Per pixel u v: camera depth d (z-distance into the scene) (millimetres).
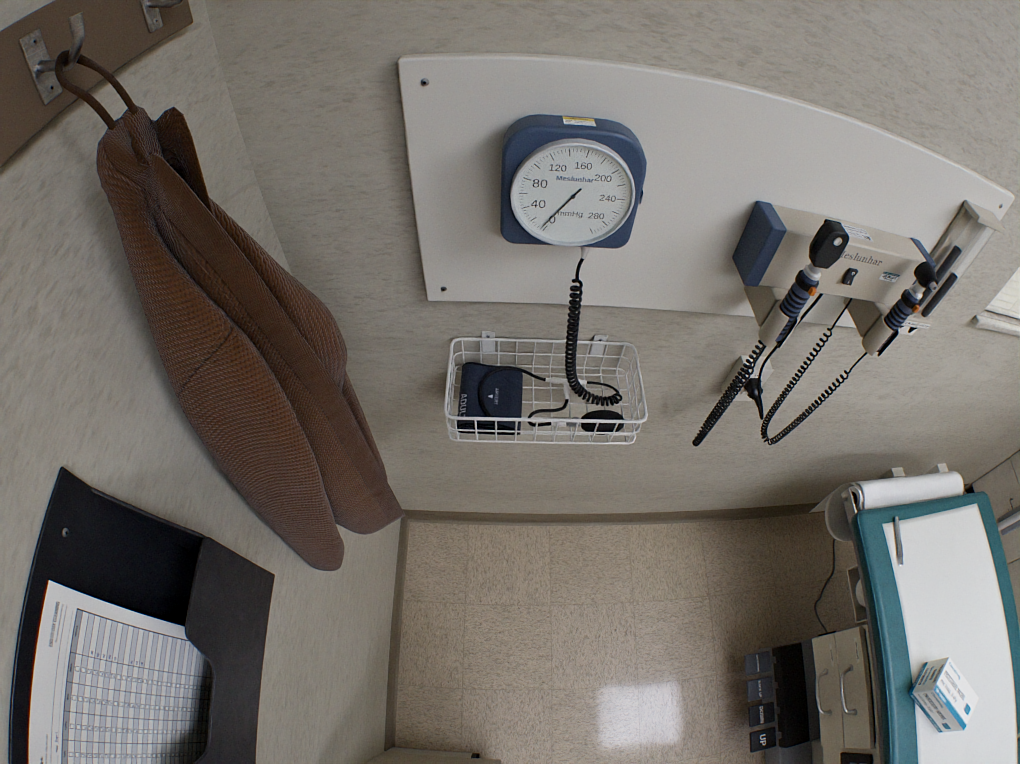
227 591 391
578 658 1461
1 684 147
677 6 372
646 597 1583
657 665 1443
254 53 402
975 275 625
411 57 420
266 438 437
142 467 365
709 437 1173
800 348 855
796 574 1613
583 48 426
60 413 258
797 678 1225
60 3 146
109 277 308
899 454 1320
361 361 912
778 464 1334
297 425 448
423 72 433
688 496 1535
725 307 739
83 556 266
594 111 473
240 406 396
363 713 1026
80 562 261
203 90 388
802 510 1745
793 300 560
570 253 658
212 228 291
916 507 979
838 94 422
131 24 231
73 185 242
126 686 270
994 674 675
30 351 223
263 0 349
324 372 479
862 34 346
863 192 516
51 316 243
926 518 956
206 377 360
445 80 443
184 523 431
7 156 158
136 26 238
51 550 230
